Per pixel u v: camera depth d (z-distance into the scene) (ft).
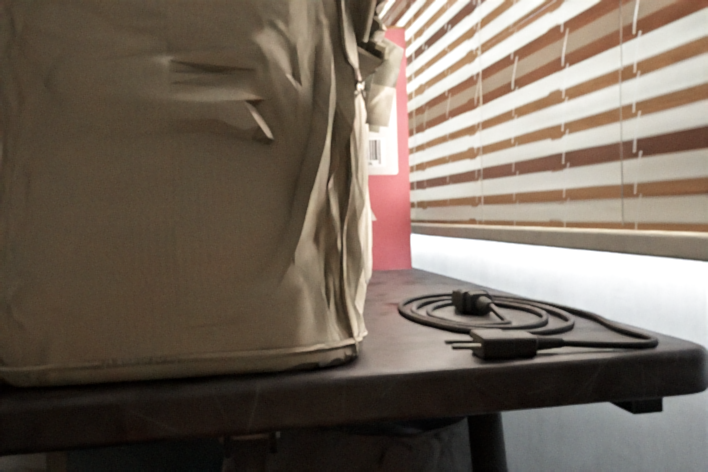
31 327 1.218
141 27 1.242
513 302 2.165
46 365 1.240
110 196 1.235
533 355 1.408
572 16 2.094
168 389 1.256
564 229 2.132
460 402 1.348
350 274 1.427
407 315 1.954
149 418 1.239
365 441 2.053
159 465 3.787
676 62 1.635
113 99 1.221
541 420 2.823
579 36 2.072
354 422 1.315
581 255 2.452
